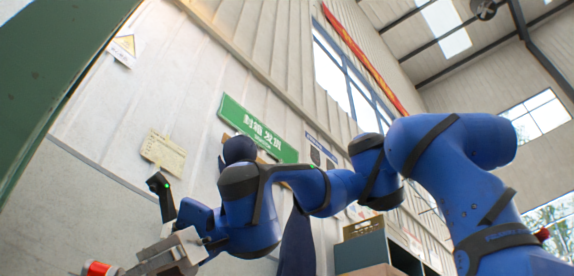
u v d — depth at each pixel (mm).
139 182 1173
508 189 408
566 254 5460
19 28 259
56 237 809
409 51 10258
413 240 3413
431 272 2303
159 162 1273
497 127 493
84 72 778
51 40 289
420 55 10327
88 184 978
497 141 486
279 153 2038
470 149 488
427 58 10383
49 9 298
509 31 9356
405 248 1945
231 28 2325
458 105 9885
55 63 284
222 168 1535
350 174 823
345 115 3463
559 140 6944
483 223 380
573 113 6973
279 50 2845
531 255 320
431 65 10558
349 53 5039
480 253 358
